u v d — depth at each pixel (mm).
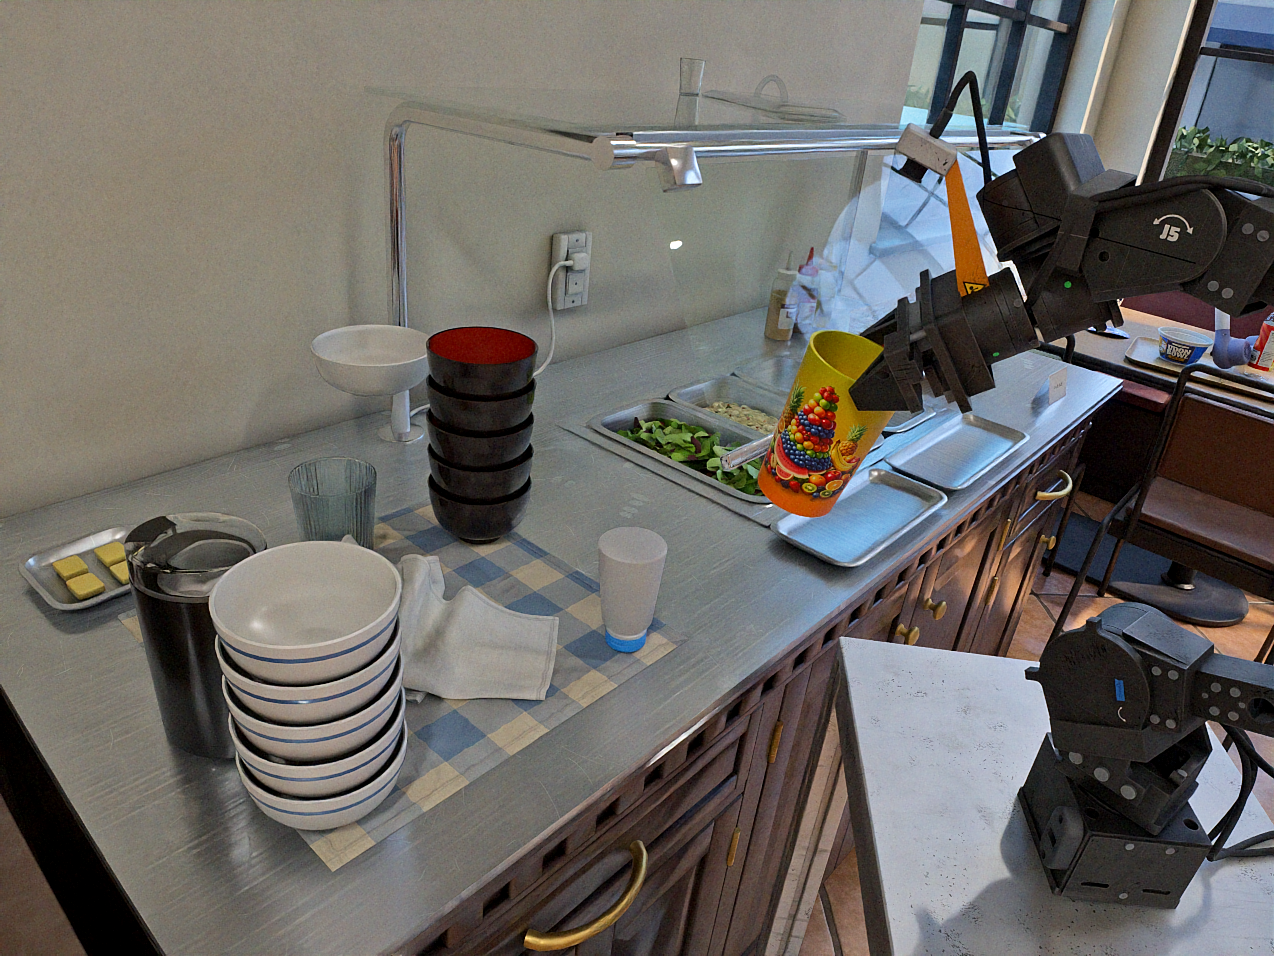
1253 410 2076
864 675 787
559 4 1205
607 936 865
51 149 819
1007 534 1545
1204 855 555
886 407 576
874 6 1796
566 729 715
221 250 985
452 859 593
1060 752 590
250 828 598
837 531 1047
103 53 820
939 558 1255
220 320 1015
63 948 562
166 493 985
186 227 946
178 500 974
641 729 723
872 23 1814
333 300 1119
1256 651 2392
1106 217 492
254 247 1013
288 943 525
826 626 897
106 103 840
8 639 741
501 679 757
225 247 987
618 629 787
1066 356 1961
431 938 559
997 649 1934
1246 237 446
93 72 820
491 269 1297
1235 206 447
